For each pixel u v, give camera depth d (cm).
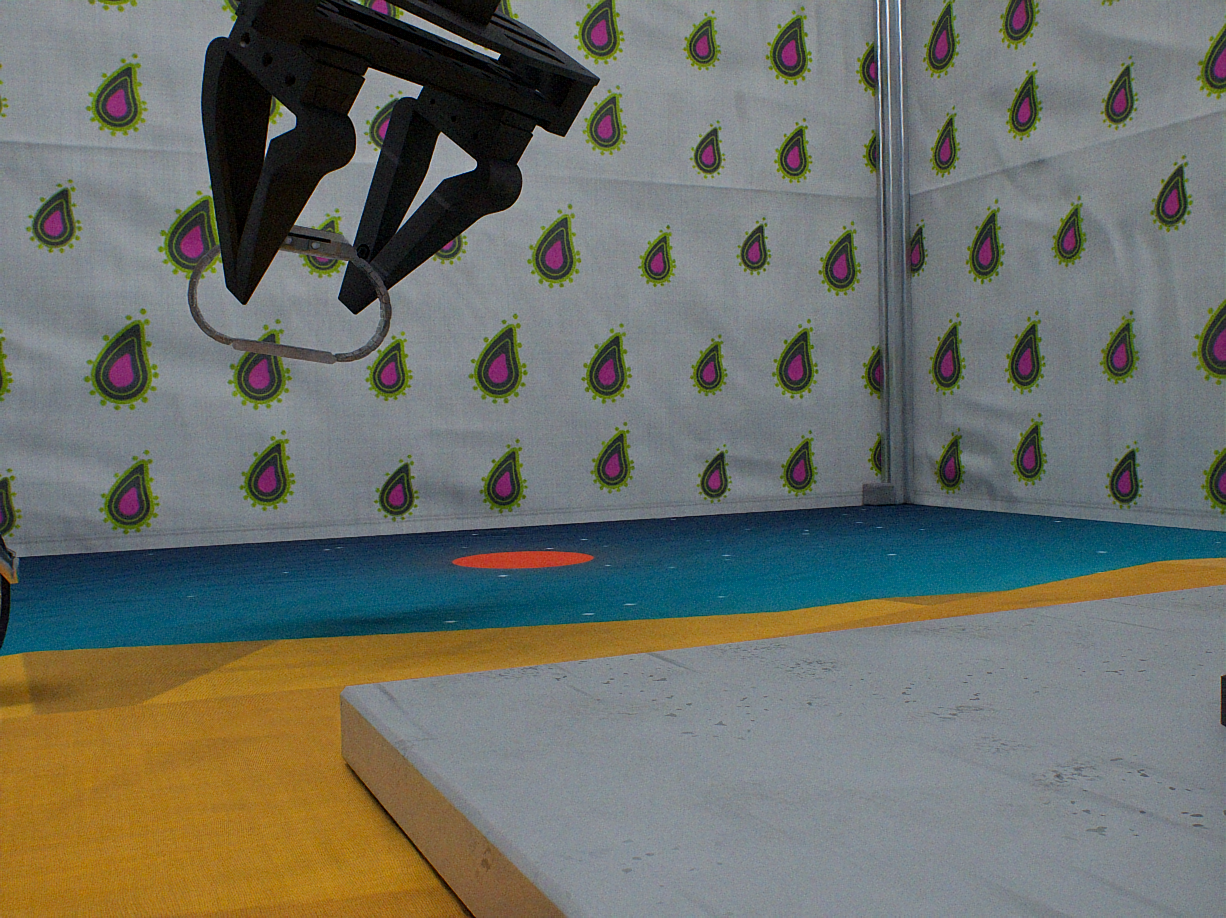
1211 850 15.7
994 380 89.6
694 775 19.7
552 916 15.0
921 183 96.4
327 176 80.0
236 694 34.2
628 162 89.2
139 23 74.8
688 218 91.4
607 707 24.5
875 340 99.0
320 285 79.9
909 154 97.6
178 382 76.3
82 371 73.9
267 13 31.1
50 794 25.1
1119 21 77.5
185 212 76.2
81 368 73.9
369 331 81.4
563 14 86.8
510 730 22.8
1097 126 79.6
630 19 89.0
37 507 73.0
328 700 33.3
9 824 23.2
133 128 74.8
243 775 26.2
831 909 14.2
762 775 19.6
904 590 51.3
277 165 34.4
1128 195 77.5
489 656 39.1
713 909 14.3
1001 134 87.9
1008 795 18.3
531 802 18.5
